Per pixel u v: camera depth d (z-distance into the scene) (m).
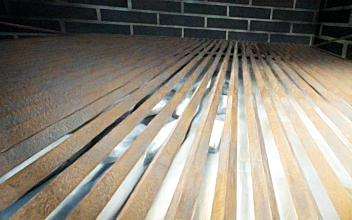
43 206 0.085
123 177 0.092
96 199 0.082
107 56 0.289
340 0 0.469
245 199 0.152
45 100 0.153
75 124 0.129
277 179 0.169
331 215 0.154
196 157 0.093
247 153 0.190
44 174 0.100
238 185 0.160
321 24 0.554
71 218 0.076
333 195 0.089
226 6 0.555
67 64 0.240
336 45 0.471
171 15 0.551
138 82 0.186
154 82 0.183
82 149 0.193
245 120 0.241
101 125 0.124
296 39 0.594
